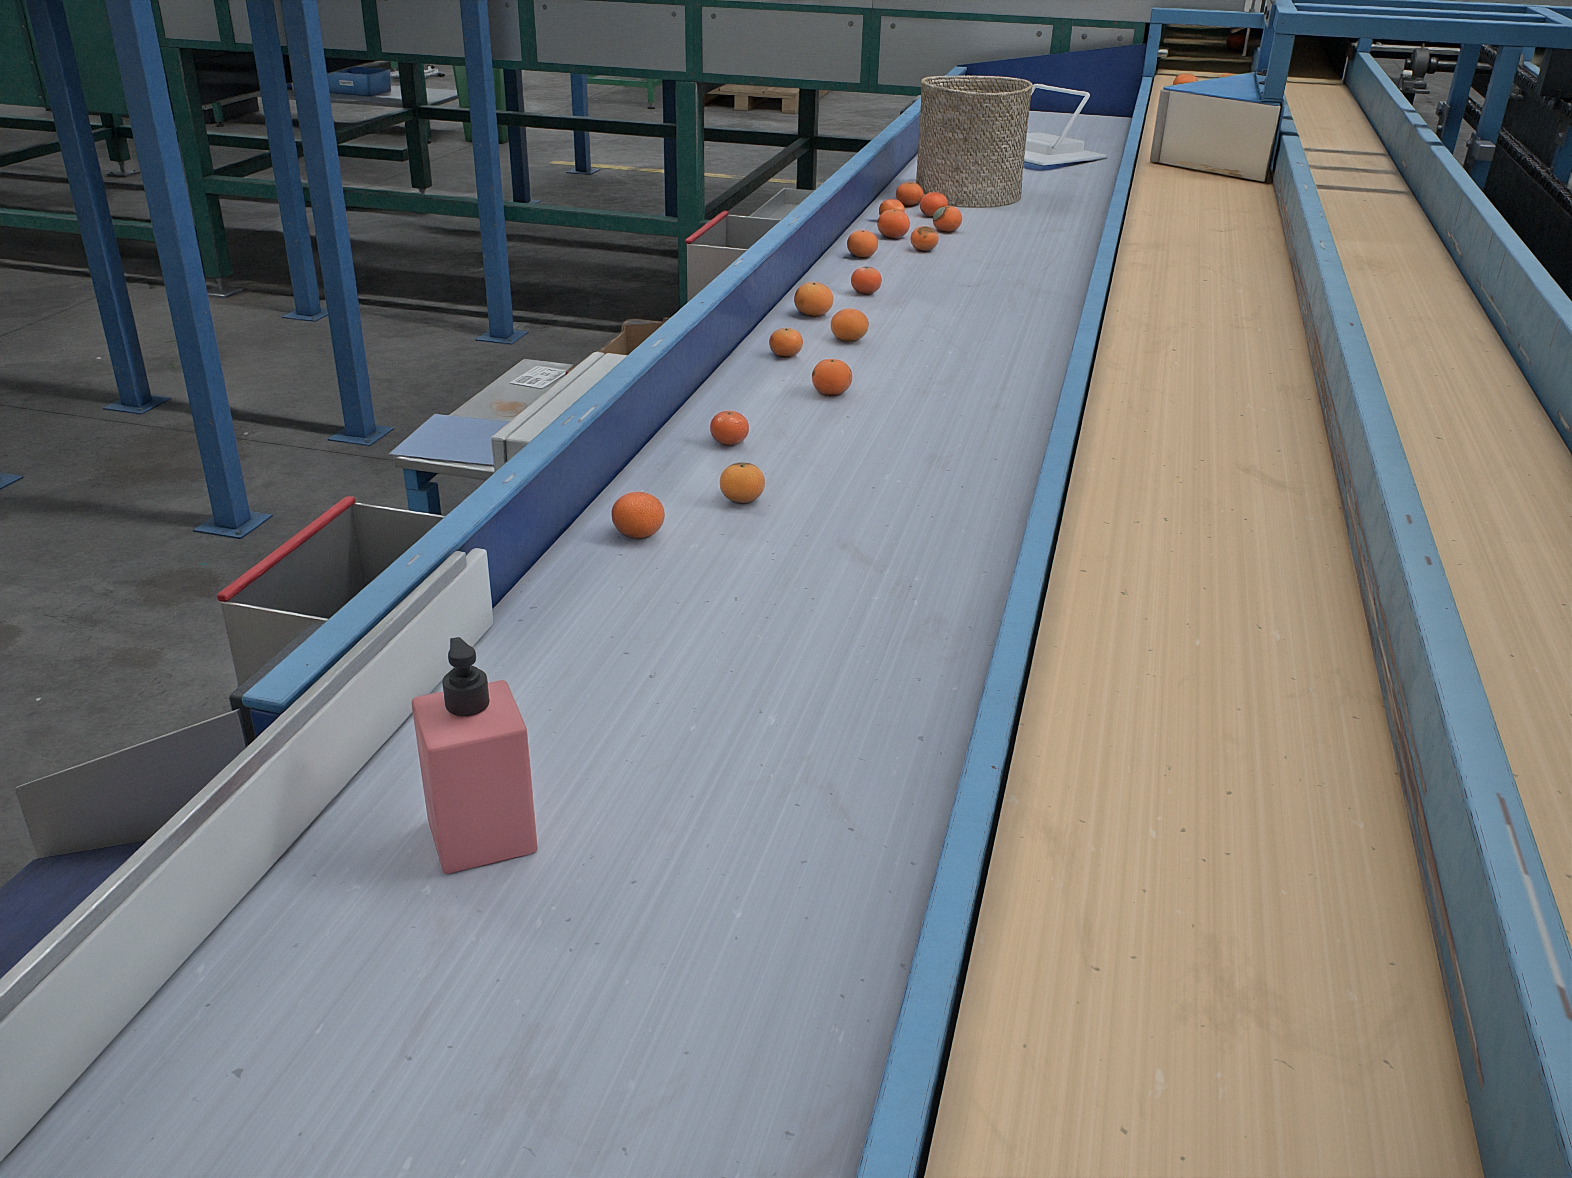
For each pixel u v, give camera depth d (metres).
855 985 0.976
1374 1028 0.794
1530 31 2.552
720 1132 0.863
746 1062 0.912
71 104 3.956
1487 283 2.070
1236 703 1.093
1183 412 1.654
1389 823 0.962
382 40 4.797
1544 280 1.840
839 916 1.038
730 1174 0.836
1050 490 1.453
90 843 1.226
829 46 4.394
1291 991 0.818
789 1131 0.864
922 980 0.824
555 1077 0.898
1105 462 1.515
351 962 0.986
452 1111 0.873
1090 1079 0.757
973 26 4.247
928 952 0.845
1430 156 2.645
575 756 1.211
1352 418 1.425
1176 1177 0.702
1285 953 0.846
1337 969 0.835
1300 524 1.386
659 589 1.483
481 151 4.757
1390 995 0.817
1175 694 1.103
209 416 3.509
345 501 1.483
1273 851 0.932
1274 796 0.986
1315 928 0.866
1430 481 1.487
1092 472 1.490
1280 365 1.812
